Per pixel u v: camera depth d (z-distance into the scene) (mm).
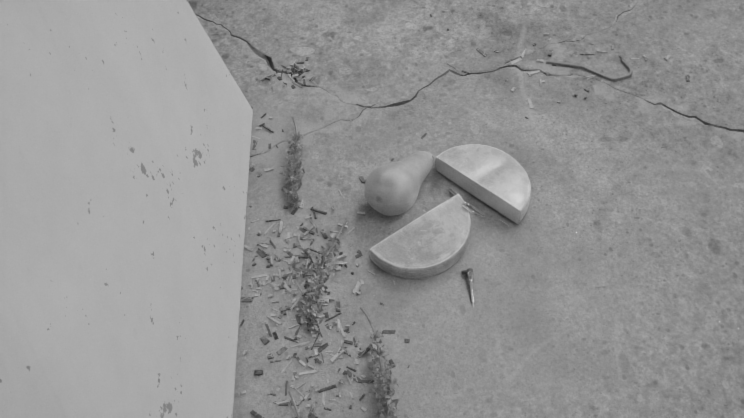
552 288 878
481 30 1152
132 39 743
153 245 701
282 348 844
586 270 891
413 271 876
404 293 882
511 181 937
